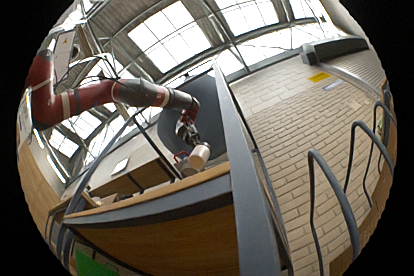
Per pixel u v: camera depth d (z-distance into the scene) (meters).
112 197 1.517
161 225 0.276
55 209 0.992
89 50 2.454
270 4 3.501
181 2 3.258
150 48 4.381
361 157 0.736
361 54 1.535
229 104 0.367
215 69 0.902
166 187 0.238
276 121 1.725
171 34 4.147
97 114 5.858
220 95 0.451
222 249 0.334
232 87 3.469
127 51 4.233
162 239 0.312
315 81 1.904
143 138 3.886
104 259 1.146
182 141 1.108
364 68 1.224
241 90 3.044
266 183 1.179
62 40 0.281
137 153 3.261
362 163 0.699
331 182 0.268
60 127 5.498
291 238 0.722
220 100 0.418
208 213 0.248
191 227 0.274
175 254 0.366
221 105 0.386
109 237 0.361
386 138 0.460
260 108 2.129
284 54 3.348
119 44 3.901
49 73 0.242
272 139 1.535
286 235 0.692
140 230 0.297
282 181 1.106
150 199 0.236
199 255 0.361
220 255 0.360
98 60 4.017
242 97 2.738
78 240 1.514
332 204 0.703
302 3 3.162
